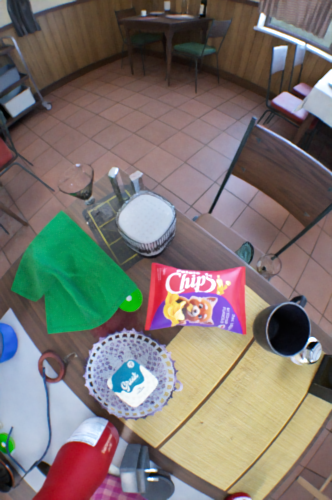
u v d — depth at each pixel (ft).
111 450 0.665
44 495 0.292
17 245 3.880
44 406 0.882
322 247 3.921
